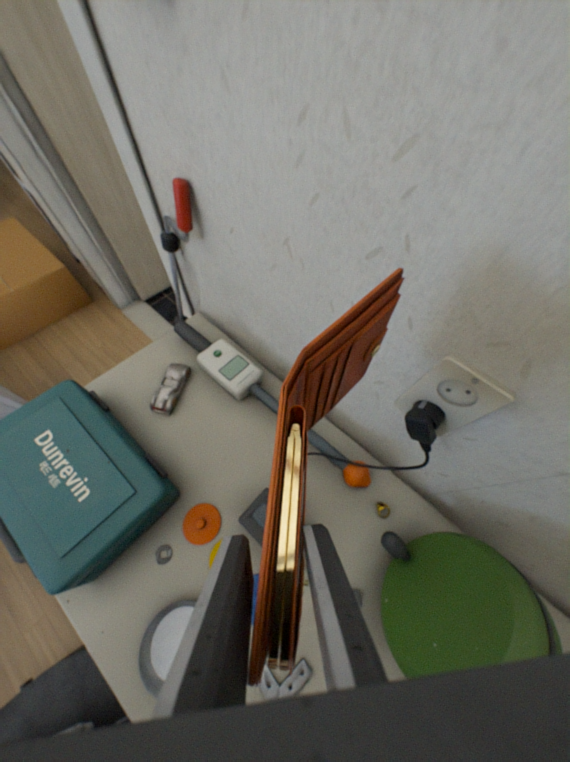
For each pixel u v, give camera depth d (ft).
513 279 0.599
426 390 0.967
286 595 0.250
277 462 0.292
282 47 0.609
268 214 0.968
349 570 1.272
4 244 4.407
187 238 1.324
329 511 1.390
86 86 2.816
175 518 1.321
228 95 0.773
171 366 1.650
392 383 1.113
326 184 0.748
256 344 1.801
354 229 0.779
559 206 0.482
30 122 2.774
